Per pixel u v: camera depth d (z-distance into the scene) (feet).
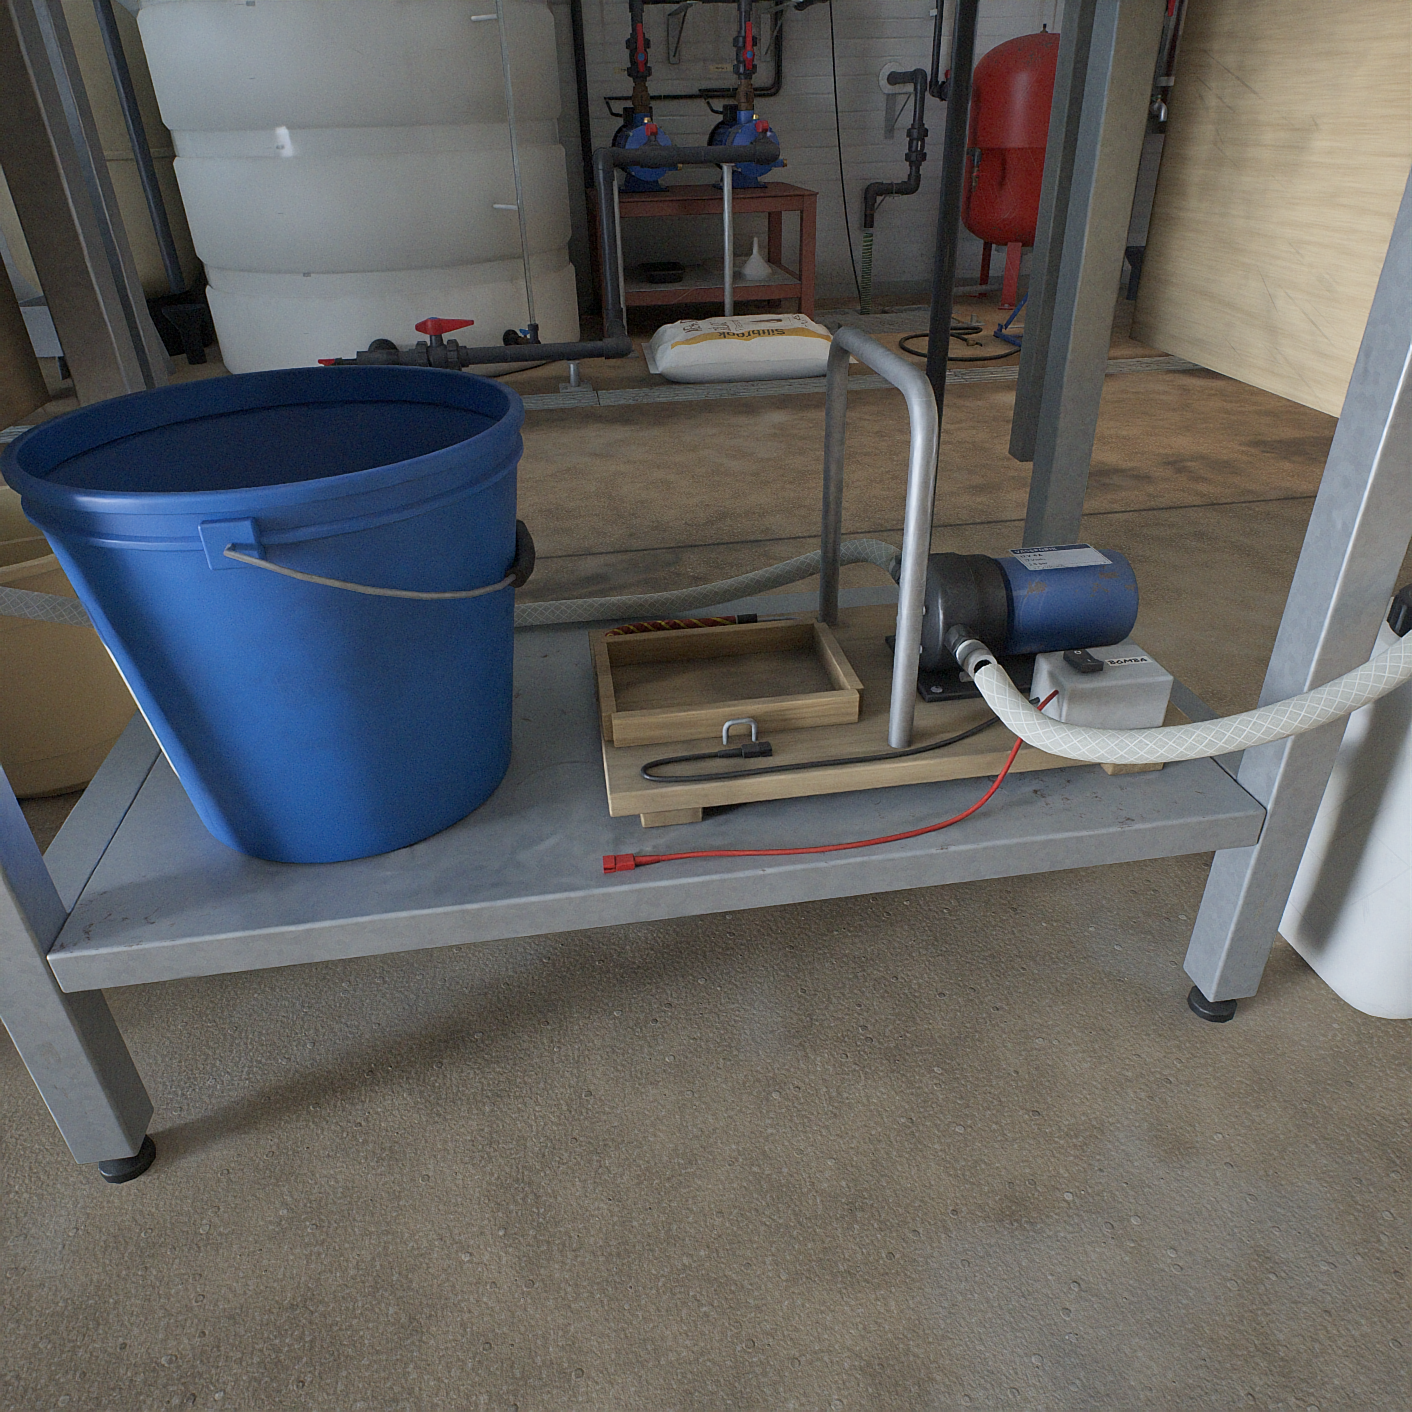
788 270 10.790
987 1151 2.241
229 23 7.240
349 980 2.728
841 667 2.405
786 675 2.528
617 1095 2.391
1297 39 2.171
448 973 2.741
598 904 2.033
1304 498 5.760
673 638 2.574
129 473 2.188
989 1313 1.943
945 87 10.382
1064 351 2.862
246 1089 2.430
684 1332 1.926
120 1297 2.008
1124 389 7.971
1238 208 2.404
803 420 7.412
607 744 2.274
